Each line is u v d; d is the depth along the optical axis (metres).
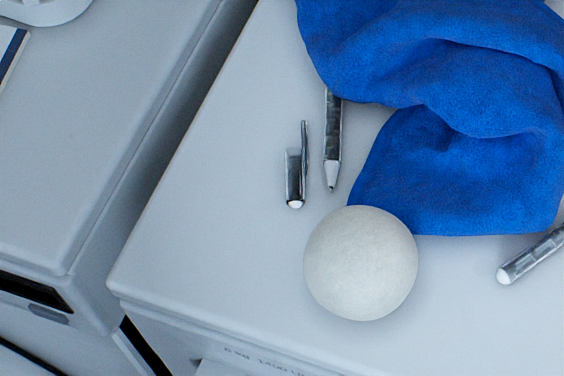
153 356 0.965
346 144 0.818
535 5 0.837
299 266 0.778
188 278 0.772
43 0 0.862
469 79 0.775
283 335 0.757
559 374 0.749
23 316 0.922
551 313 0.767
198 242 0.783
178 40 0.852
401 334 0.759
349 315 0.726
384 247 0.714
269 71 0.842
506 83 0.779
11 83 0.833
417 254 0.742
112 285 0.771
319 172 0.808
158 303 0.767
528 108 0.770
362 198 0.778
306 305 0.766
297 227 0.790
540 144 0.774
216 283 0.771
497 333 0.760
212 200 0.797
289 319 0.761
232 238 0.785
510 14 0.815
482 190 0.780
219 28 0.899
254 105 0.830
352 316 0.727
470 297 0.771
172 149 0.885
